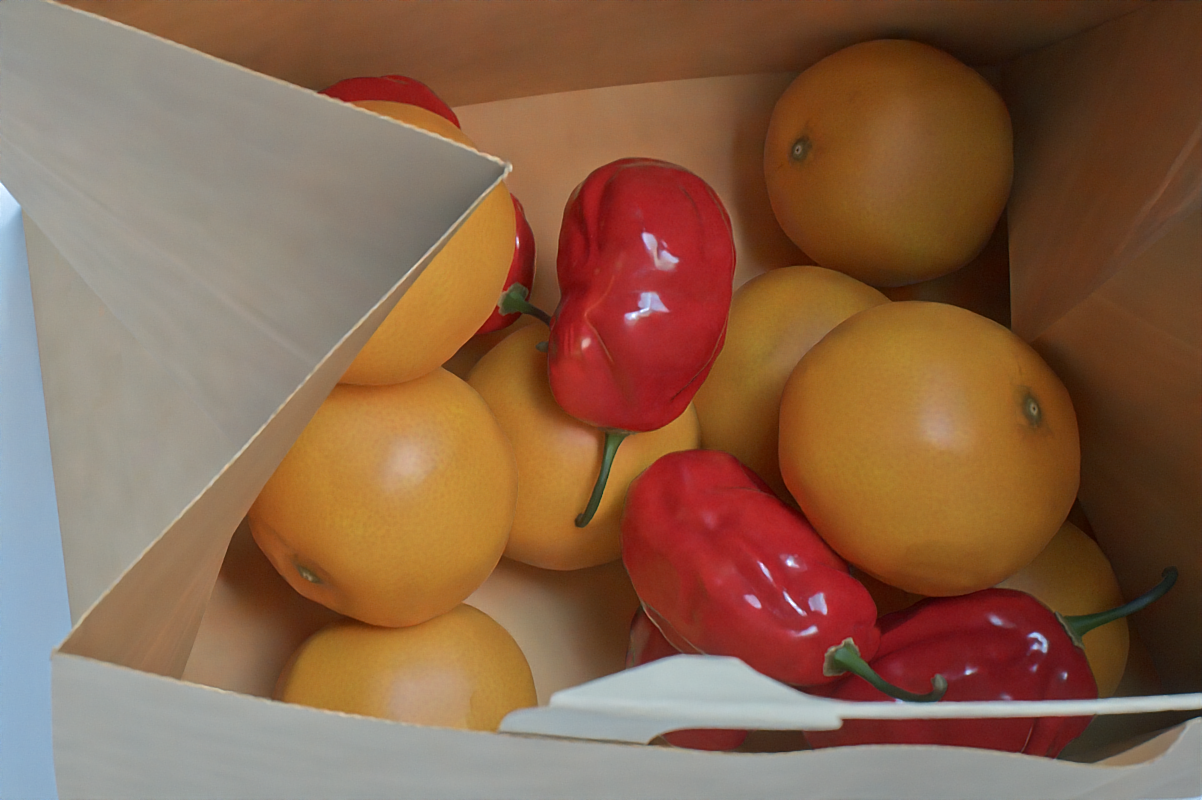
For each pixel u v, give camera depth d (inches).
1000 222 19.17
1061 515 14.50
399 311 14.14
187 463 16.53
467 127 19.42
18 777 17.66
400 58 17.21
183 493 16.53
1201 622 16.39
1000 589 15.11
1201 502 15.20
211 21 14.56
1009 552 14.30
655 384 15.43
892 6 17.29
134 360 17.29
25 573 18.18
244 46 15.73
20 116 12.07
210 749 9.52
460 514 15.02
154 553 8.87
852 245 17.23
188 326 14.32
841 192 17.08
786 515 15.20
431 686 15.57
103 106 10.87
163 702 8.76
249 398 14.63
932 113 16.87
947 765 8.71
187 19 14.25
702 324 15.23
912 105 16.89
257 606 18.07
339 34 16.28
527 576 18.16
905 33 18.23
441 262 14.11
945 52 19.02
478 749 8.65
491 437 15.39
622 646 17.98
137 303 14.88
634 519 15.67
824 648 14.51
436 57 17.53
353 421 15.08
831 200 17.17
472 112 19.46
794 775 8.90
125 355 17.42
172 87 10.10
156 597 10.01
